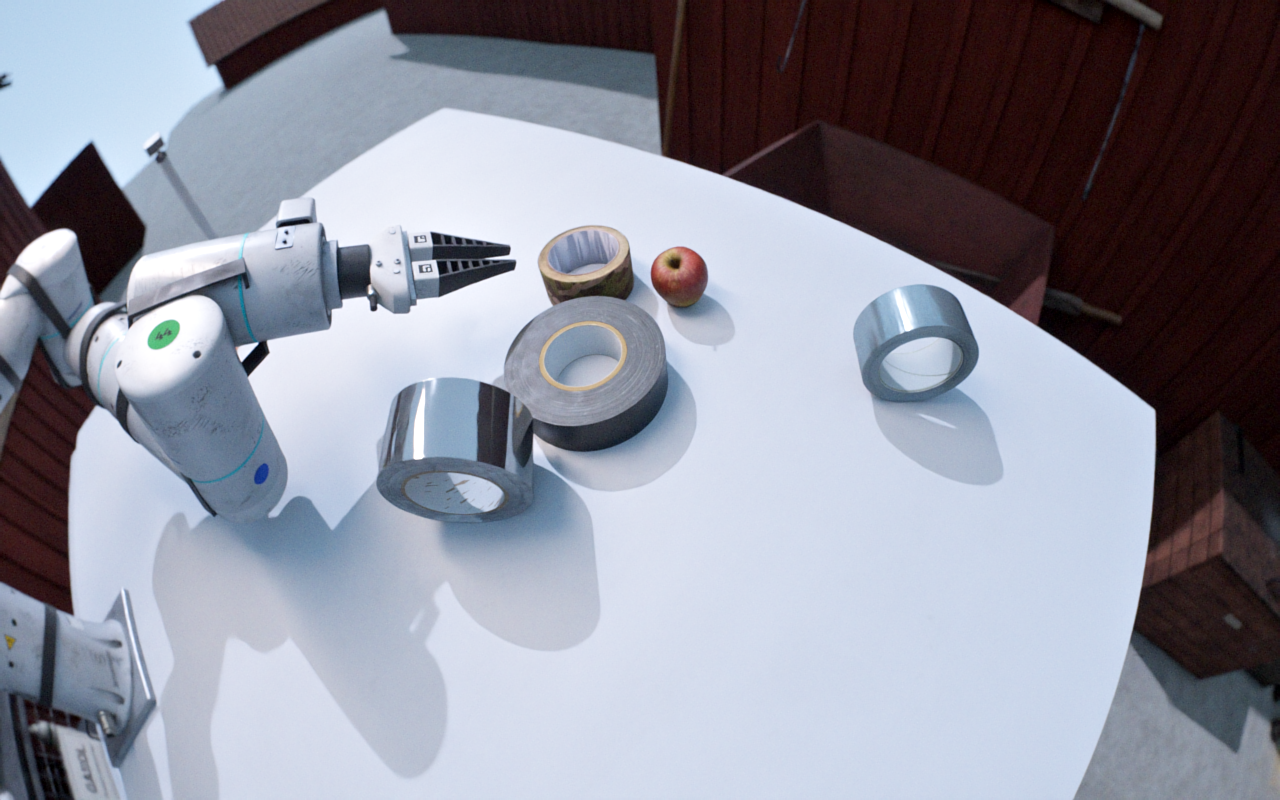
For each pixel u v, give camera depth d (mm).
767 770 257
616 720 282
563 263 515
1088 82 677
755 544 352
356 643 303
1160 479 1008
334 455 405
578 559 349
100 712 156
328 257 306
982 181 1105
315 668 287
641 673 301
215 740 225
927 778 240
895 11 899
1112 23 518
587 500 377
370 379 458
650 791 252
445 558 349
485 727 275
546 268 464
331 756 245
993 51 807
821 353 453
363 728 264
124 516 349
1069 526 335
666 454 398
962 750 247
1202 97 449
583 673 301
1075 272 1055
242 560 336
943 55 912
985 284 1199
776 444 399
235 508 283
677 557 349
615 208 605
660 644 312
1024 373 433
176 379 181
